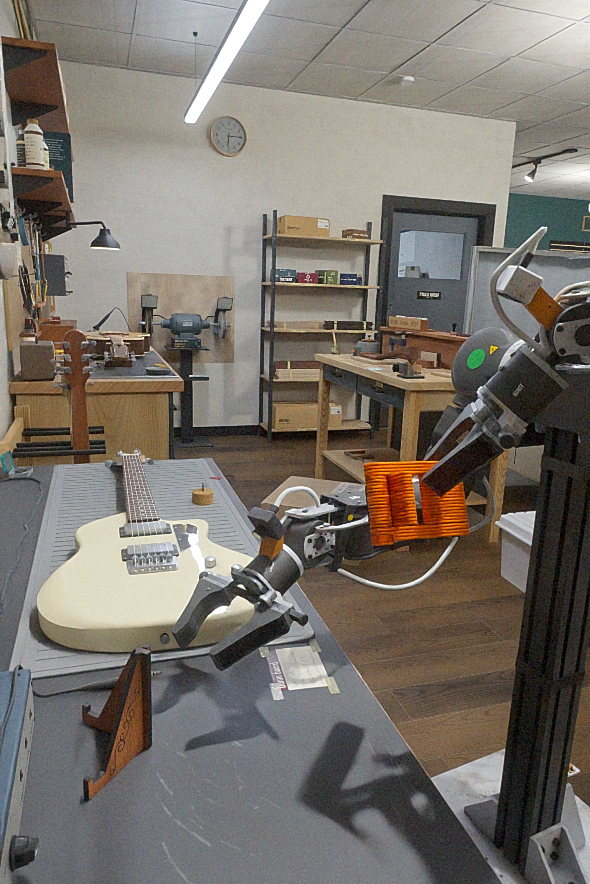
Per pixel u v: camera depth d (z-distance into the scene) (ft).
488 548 10.721
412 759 2.128
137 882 1.654
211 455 16.178
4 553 3.647
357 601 8.702
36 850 1.596
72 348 6.210
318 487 10.972
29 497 4.623
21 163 7.348
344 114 17.384
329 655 2.726
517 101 16.988
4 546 3.744
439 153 18.469
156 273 16.826
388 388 10.568
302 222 16.665
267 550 2.447
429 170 18.496
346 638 7.752
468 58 14.120
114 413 7.988
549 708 2.661
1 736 1.811
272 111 16.795
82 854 1.730
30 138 7.081
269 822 1.855
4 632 2.820
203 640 2.727
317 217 17.811
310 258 18.021
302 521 2.566
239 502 4.671
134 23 12.830
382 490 1.956
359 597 8.819
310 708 2.373
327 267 18.233
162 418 8.187
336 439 18.457
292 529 2.555
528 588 2.708
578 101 16.858
